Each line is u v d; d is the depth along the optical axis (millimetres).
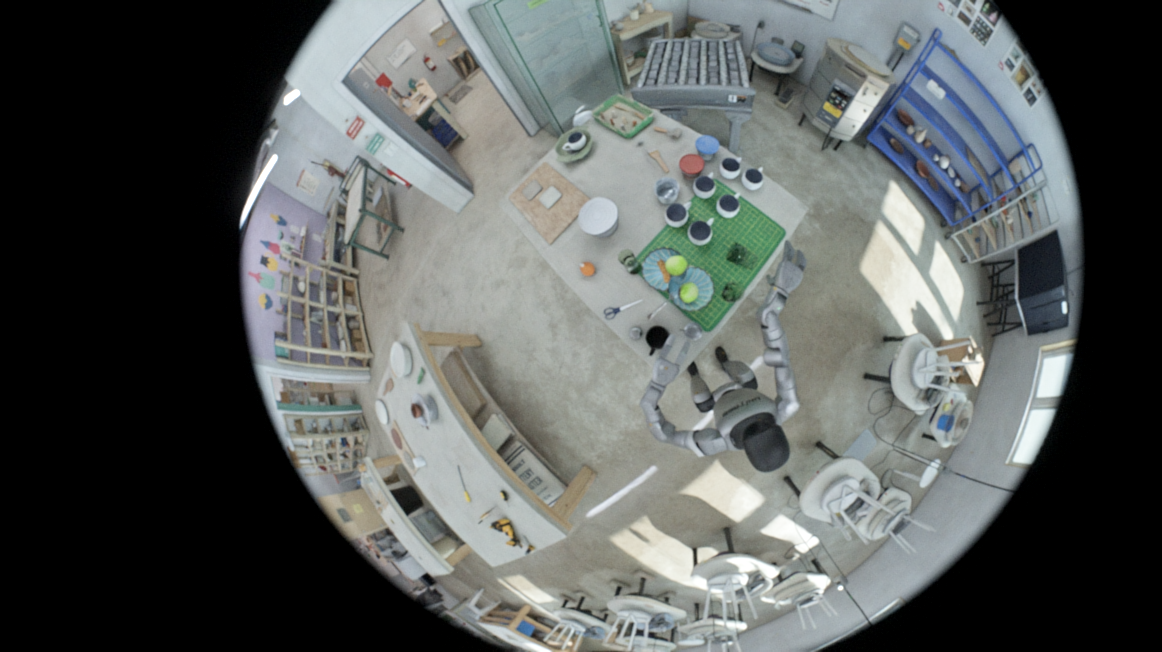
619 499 1417
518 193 1206
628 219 1117
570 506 1006
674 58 1647
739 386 970
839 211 1952
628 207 1134
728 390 965
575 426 1627
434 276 2097
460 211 2295
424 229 2306
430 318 1963
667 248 1015
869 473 948
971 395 1136
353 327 1766
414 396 884
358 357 1654
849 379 1548
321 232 1727
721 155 1181
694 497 1392
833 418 1472
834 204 1974
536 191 1185
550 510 854
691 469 1476
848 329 1666
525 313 1909
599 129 1297
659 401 1655
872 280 1750
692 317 975
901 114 1608
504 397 1711
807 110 1996
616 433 1599
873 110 1489
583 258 1081
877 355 1566
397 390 990
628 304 1011
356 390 1704
